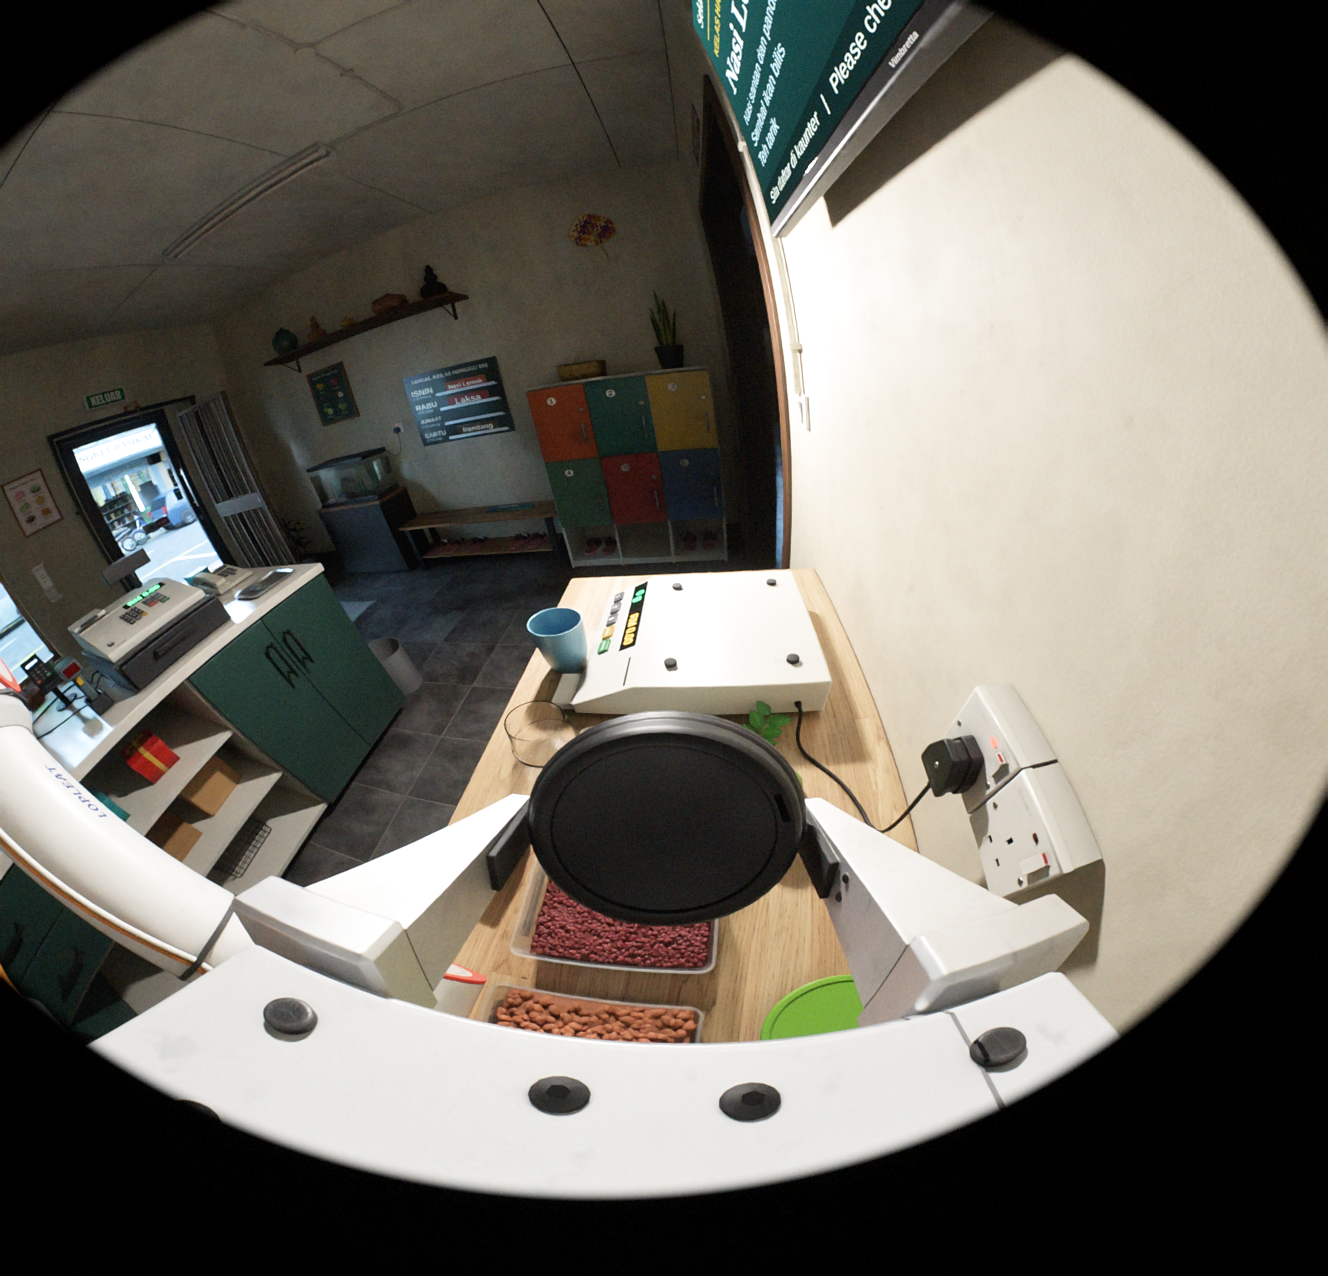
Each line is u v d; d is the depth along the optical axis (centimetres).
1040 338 15.6
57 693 63.9
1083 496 15.9
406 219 192.4
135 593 91.7
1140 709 10.5
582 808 8.4
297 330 254.0
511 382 262.6
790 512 110.2
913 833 32.2
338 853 105.4
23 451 122.8
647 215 184.2
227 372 281.5
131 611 83.0
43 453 138.3
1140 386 9.5
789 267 62.0
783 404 94.8
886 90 7.8
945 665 34.1
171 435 241.7
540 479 301.2
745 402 197.8
